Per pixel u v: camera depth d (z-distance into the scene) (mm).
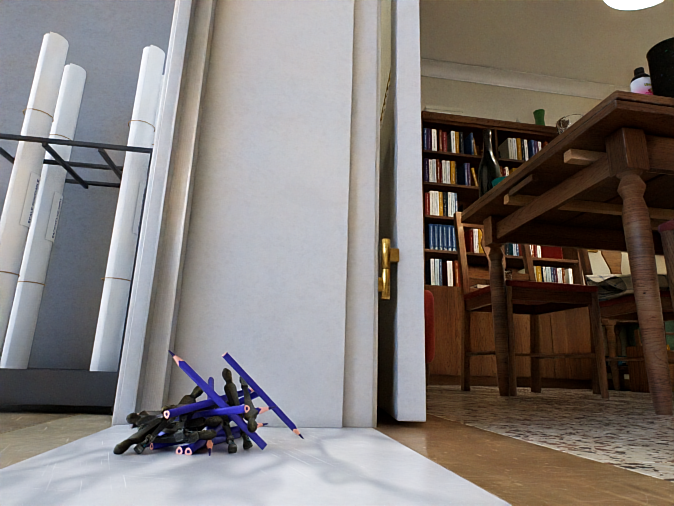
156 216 604
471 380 3142
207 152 638
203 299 587
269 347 585
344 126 682
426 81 4035
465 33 3664
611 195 1585
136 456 357
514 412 928
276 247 619
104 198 907
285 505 242
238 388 567
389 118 837
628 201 1120
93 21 999
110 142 937
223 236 611
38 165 742
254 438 404
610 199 1631
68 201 894
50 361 819
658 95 1188
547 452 444
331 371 590
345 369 606
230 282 598
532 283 1814
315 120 677
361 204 669
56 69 781
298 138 665
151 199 608
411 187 696
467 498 268
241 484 282
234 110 660
